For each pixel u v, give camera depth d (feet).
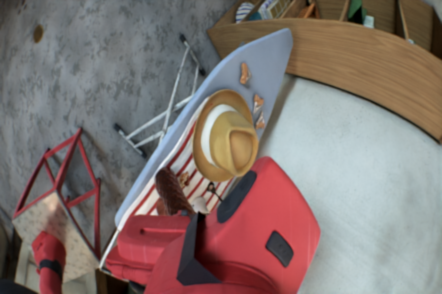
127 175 4.092
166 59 3.936
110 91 3.309
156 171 1.569
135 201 1.508
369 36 1.266
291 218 0.275
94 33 2.681
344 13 1.594
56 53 2.184
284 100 2.938
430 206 0.583
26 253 1.671
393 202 1.098
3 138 1.339
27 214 0.972
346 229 1.417
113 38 3.003
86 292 2.803
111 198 3.927
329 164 1.923
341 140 1.946
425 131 0.919
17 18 0.997
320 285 1.302
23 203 1.122
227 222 0.250
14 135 1.662
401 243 0.810
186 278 0.181
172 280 0.197
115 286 4.572
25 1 1.034
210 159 1.793
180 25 3.870
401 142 1.249
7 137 1.463
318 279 1.352
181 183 1.740
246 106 2.010
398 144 1.281
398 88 1.188
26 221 0.954
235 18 4.419
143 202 1.566
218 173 2.054
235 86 1.879
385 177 1.298
